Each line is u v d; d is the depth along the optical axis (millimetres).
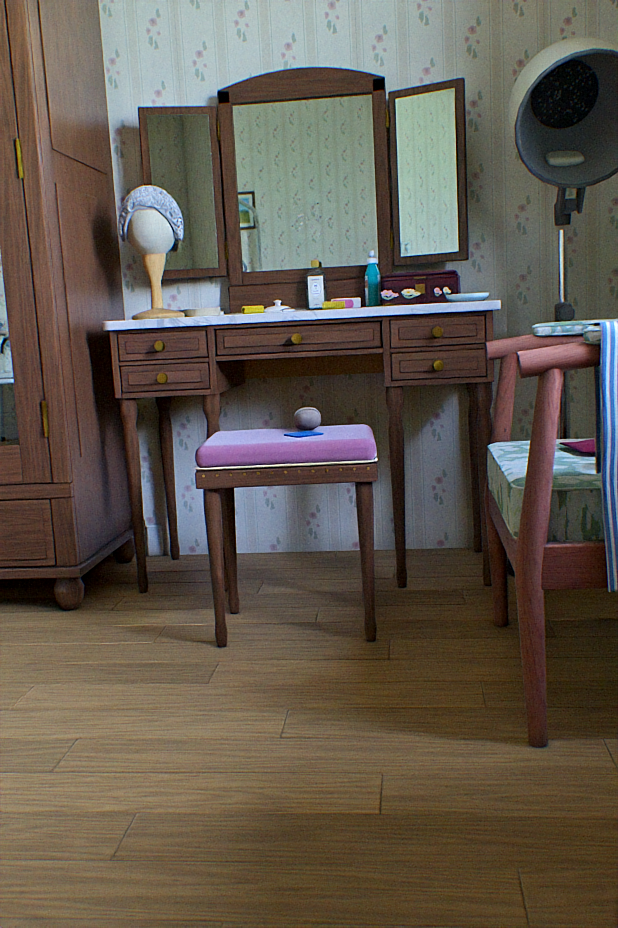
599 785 1398
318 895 1166
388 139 2691
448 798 1382
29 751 1613
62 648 2134
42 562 2378
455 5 2615
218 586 2058
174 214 2461
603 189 2650
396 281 2563
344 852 1257
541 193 2669
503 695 1742
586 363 1420
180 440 2901
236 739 1616
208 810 1384
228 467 1997
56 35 2350
